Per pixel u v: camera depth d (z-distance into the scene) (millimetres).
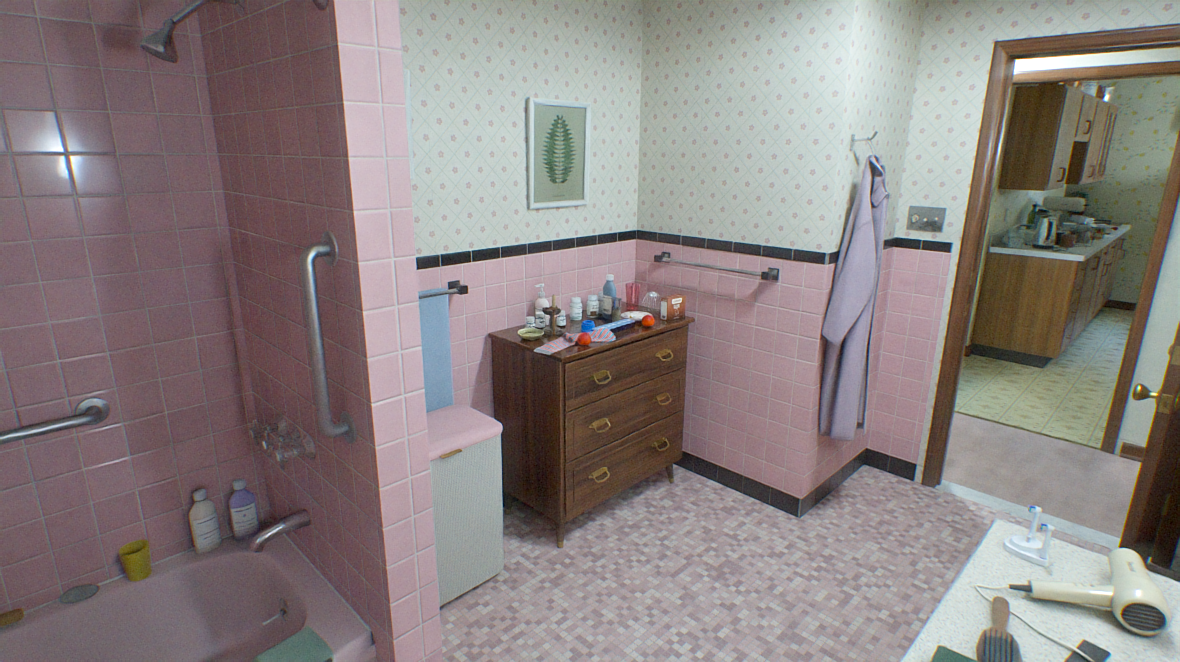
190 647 1977
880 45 2566
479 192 2554
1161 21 2304
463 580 2340
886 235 3023
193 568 1969
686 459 3333
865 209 2490
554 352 2440
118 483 1846
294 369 1741
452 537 2259
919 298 3063
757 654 2122
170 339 1869
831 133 2491
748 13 2641
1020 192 5535
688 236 3056
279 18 1386
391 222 1370
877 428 3331
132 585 1872
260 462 2129
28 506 1707
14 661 1699
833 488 3148
